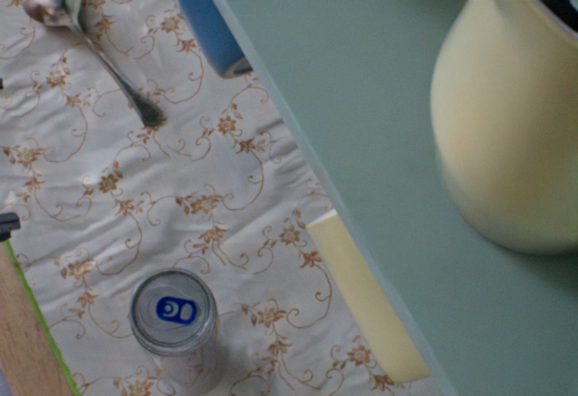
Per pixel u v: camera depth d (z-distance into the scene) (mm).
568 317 449
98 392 839
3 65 941
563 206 383
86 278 872
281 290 867
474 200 415
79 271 874
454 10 501
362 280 549
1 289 870
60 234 886
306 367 845
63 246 882
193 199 895
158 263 876
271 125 919
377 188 470
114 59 942
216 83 933
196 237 883
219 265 875
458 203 446
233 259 876
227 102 927
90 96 930
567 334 447
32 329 858
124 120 921
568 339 446
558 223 394
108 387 841
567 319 449
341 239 549
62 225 888
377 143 478
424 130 480
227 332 855
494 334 447
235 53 611
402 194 469
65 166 907
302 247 880
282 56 494
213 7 610
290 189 898
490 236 450
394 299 459
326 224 552
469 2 381
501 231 430
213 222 888
